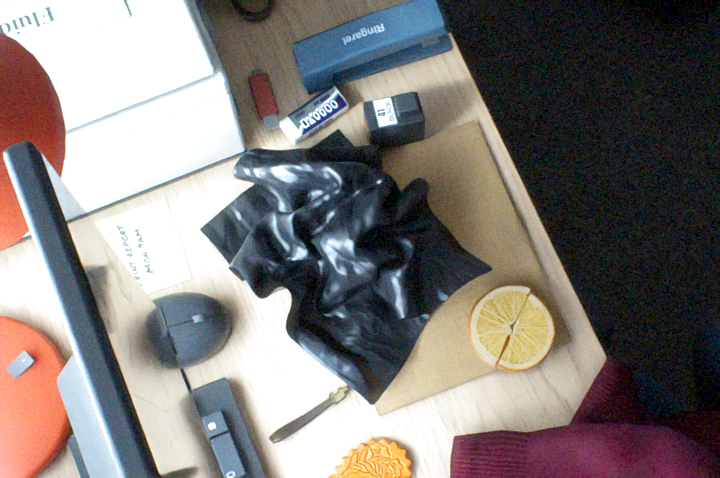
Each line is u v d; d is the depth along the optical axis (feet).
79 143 2.889
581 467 3.085
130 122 2.894
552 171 5.954
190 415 2.307
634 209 5.900
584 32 6.151
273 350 3.263
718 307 5.769
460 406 3.221
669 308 5.769
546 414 3.214
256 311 3.292
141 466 1.491
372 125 3.294
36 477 3.177
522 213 3.362
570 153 5.979
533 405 3.221
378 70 3.458
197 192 3.383
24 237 3.317
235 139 3.263
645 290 5.793
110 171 3.123
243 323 3.284
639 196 5.918
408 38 3.324
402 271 3.103
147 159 3.147
